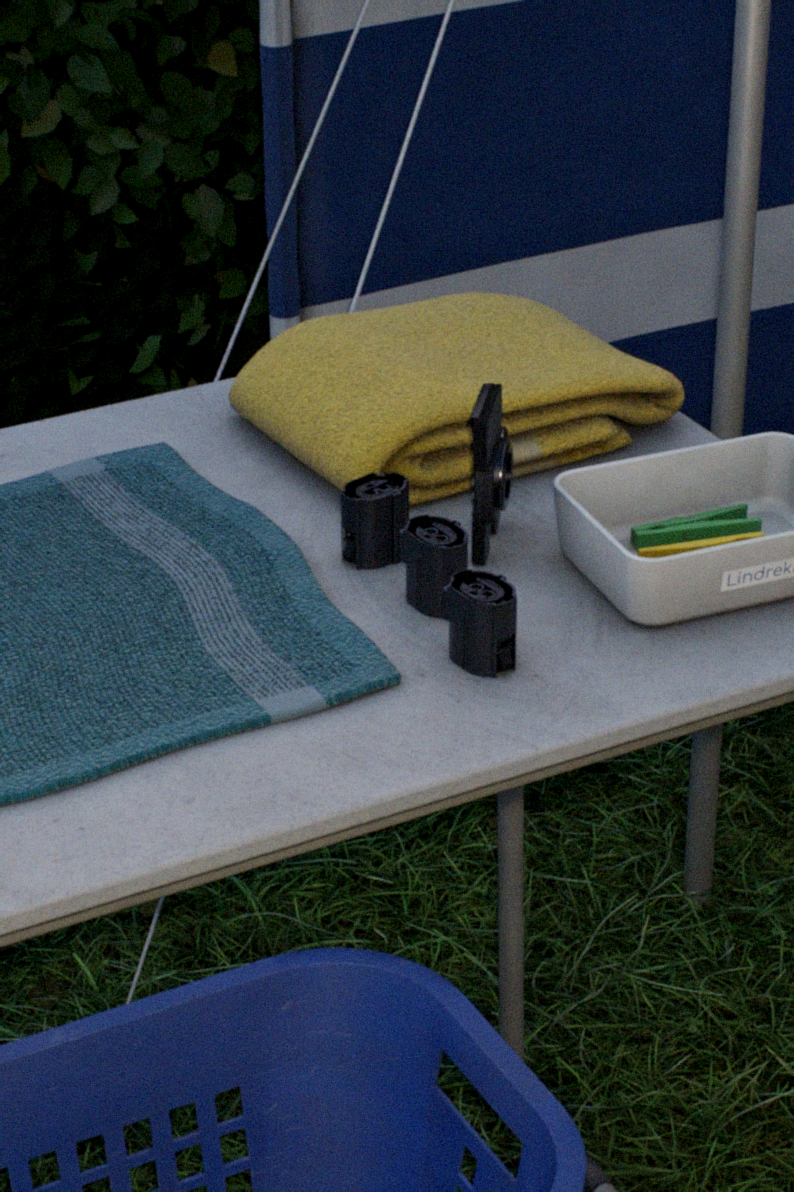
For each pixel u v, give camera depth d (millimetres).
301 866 2251
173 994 1714
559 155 2262
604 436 1468
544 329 1519
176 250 2601
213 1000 1716
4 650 1280
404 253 2226
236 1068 1741
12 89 2435
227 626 1301
